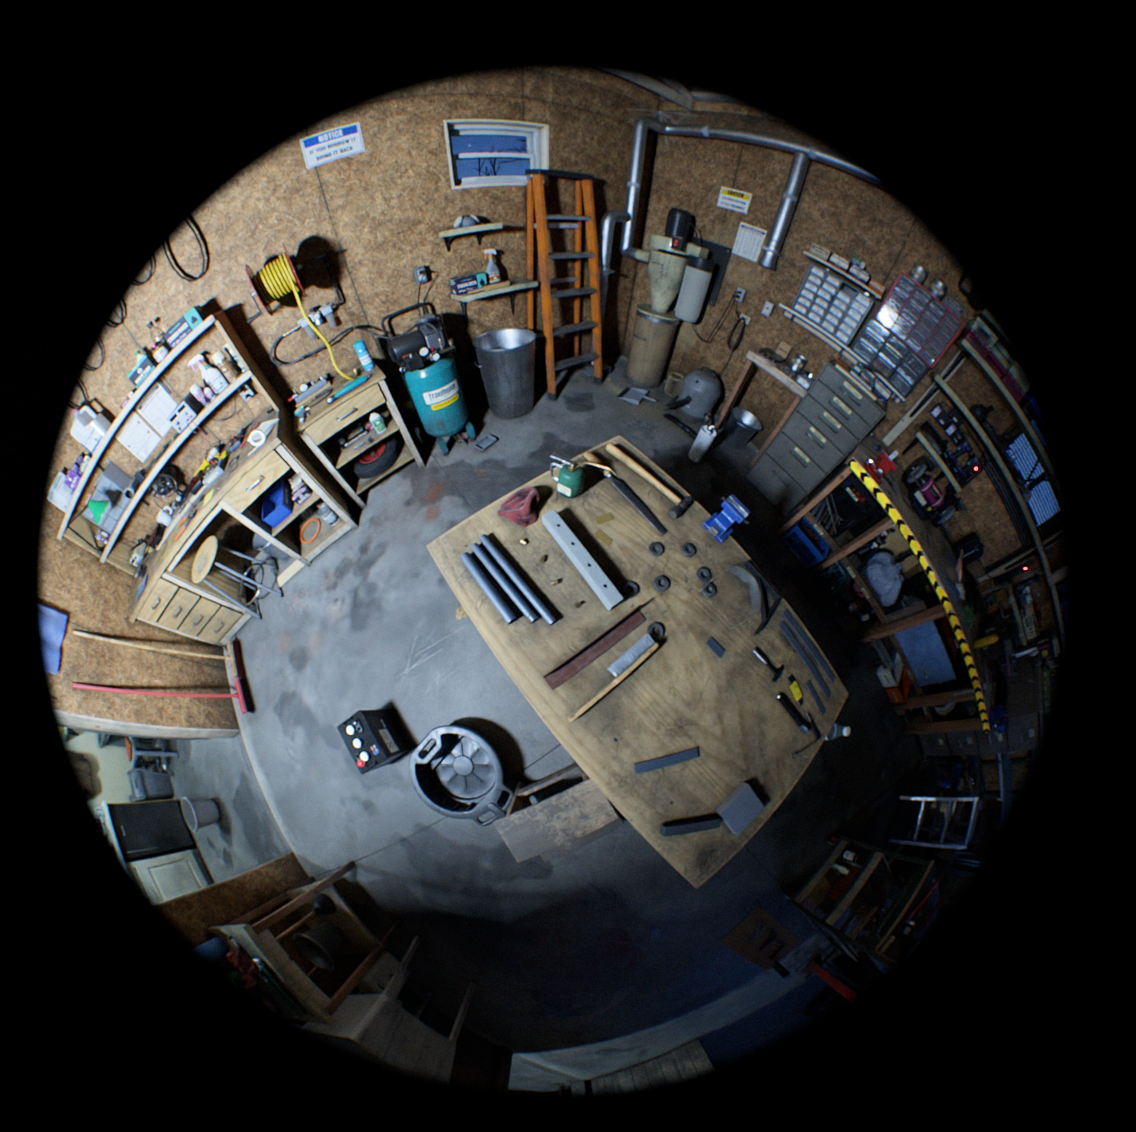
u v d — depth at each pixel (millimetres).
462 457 1926
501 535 759
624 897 910
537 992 576
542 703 603
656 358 2017
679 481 1859
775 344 1307
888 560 1118
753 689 603
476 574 689
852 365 922
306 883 718
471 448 1961
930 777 811
